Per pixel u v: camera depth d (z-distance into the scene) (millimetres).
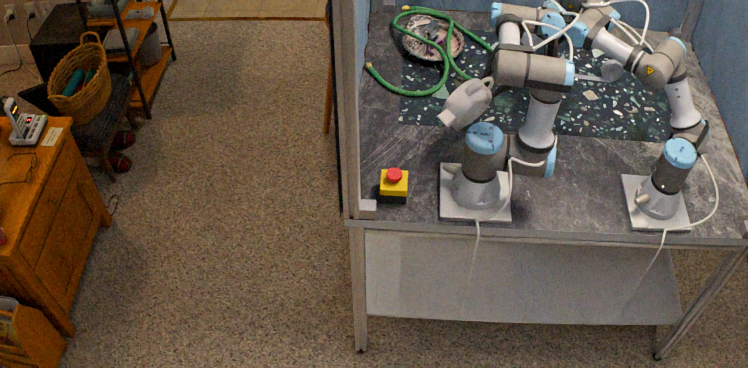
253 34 3409
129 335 2250
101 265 2449
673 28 2096
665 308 2053
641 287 2112
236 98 3075
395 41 2059
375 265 2190
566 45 2058
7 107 1921
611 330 2259
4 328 1940
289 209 2638
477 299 2100
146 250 2501
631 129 1804
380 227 1616
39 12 3066
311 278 2425
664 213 1549
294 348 2235
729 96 1790
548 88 1314
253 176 2753
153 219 2602
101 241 2526
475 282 2143
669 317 2029
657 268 2161
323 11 3538
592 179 1680
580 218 1596
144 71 3090
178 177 2751
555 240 1622
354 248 1715
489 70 1654
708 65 1953
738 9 1702
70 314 2297
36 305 2058
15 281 1931
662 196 1527
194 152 2847
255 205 2651
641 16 2098
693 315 1891
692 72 1992
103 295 2358
